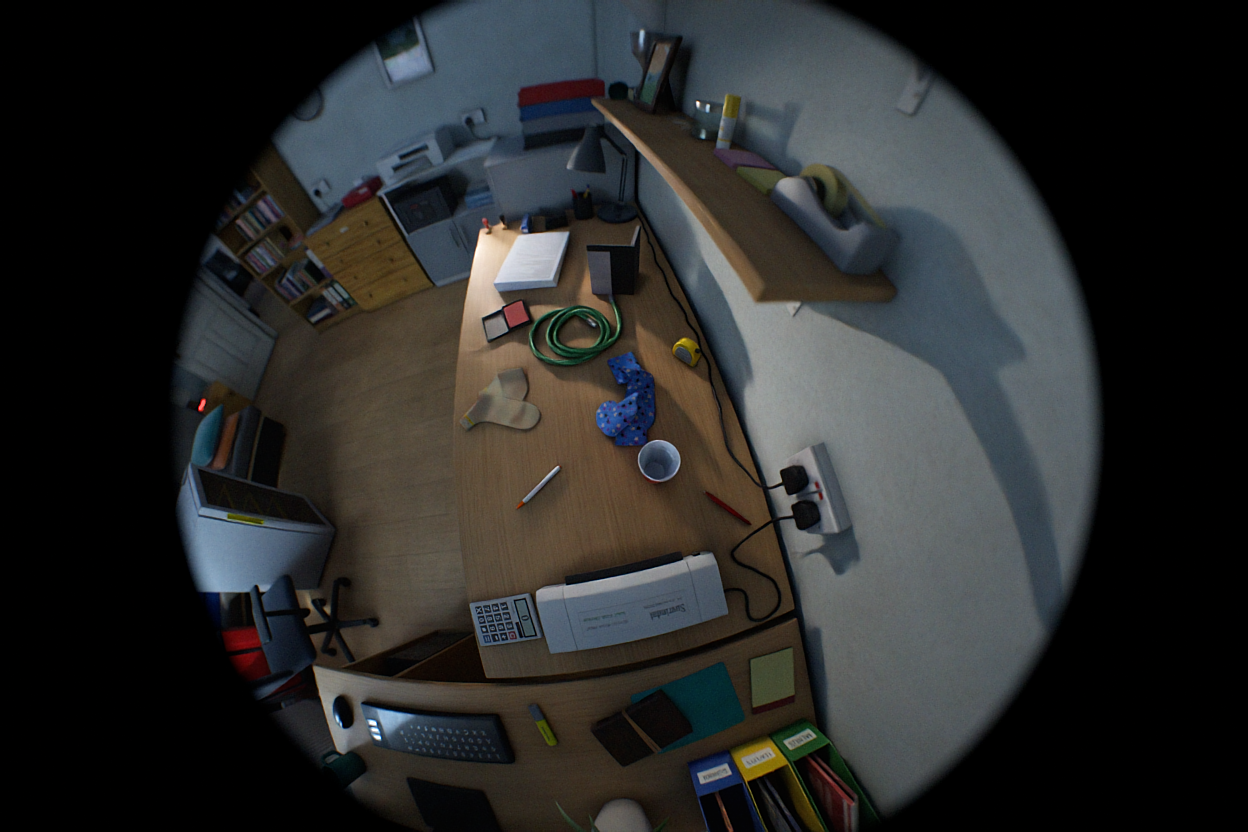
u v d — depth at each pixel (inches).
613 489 24.22
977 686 4.63
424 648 29.63
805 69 6.79
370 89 24.34
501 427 26.08
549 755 14.86
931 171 5.00
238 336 49.30
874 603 12.25
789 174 11.98
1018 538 4.66
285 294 50.46
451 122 41.83
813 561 18.70
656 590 18.67
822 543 17.51
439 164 42.49
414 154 37.63
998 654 4.27
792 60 6.97
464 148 45.71
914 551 9.73
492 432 25.87
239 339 49.94
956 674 5.90
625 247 26.19
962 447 7.21
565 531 22.79
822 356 14.94
